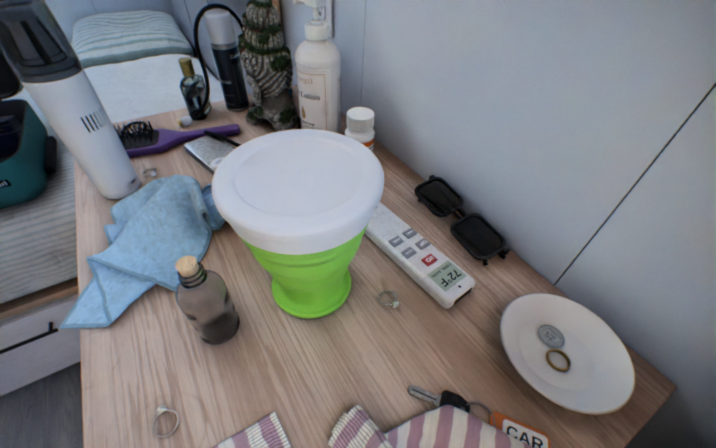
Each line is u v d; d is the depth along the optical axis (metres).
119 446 0.252
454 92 0.390
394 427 0.265
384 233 0.390
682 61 0.217
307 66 0.472
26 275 0.788
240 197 0.230
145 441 0.255
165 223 0.382
